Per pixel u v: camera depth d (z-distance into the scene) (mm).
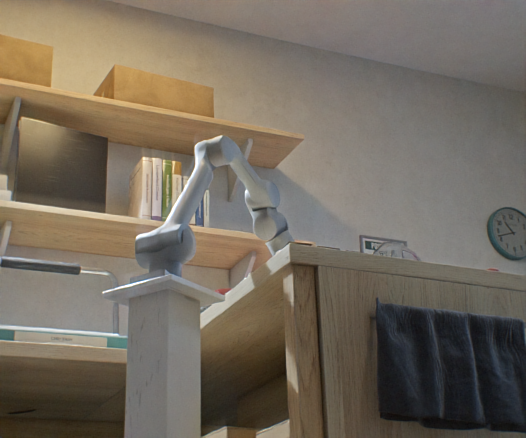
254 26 3710
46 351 2235
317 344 1651
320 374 1640
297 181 3573
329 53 3877
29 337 2276
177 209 1978
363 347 1677
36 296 3002
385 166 3772
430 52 3922
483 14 3691
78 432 2876
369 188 3698
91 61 3408
